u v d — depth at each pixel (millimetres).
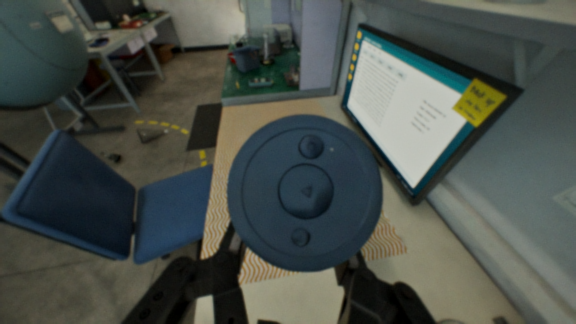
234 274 89
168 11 3890
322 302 450
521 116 391
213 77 3353
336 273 119
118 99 2832
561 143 344
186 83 3194
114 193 863
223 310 72
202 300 458
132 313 71
